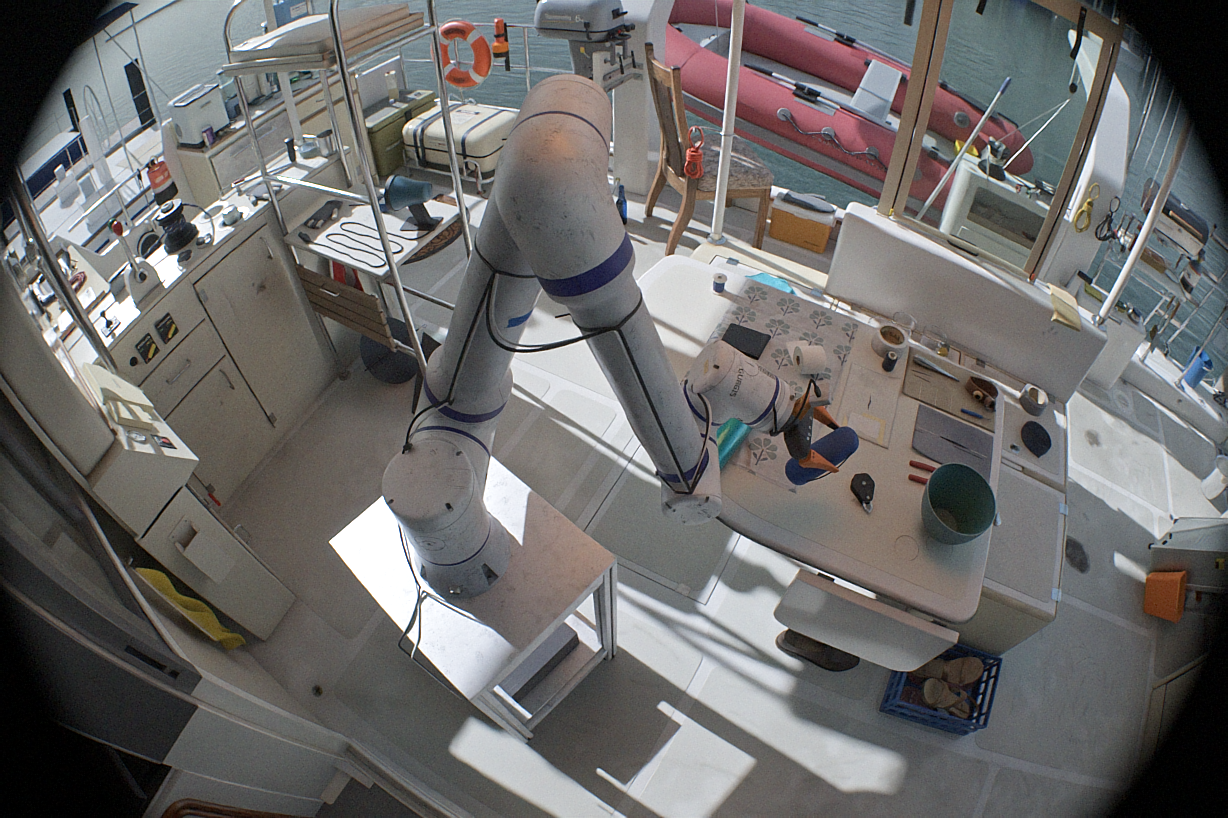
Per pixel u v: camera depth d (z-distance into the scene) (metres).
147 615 0.774
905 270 1.823
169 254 1.587
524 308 0.842
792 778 1.425
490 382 0.961
